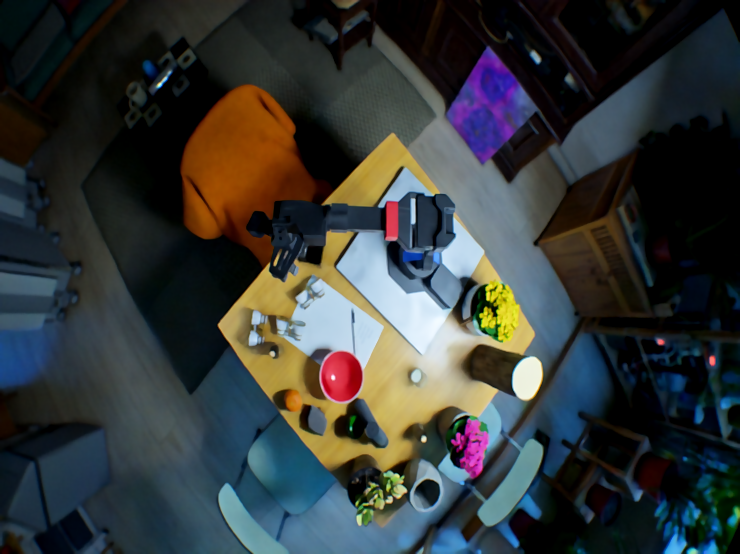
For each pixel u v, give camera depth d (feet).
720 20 1.801
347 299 3.284
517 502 3.141
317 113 5.909
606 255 4.370
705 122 2.668
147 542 4.961
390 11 5.630
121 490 4.995
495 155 6.020
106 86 5.531
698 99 2.677
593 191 4.978
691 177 2.925
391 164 3.426
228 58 5.827
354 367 3.136
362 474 2.791
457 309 3.385
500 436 5.833
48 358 4.985
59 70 4.585
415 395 3.281
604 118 4.544
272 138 4.065
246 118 3.432
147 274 5.385
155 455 5.163
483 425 2.832
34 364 4.915
